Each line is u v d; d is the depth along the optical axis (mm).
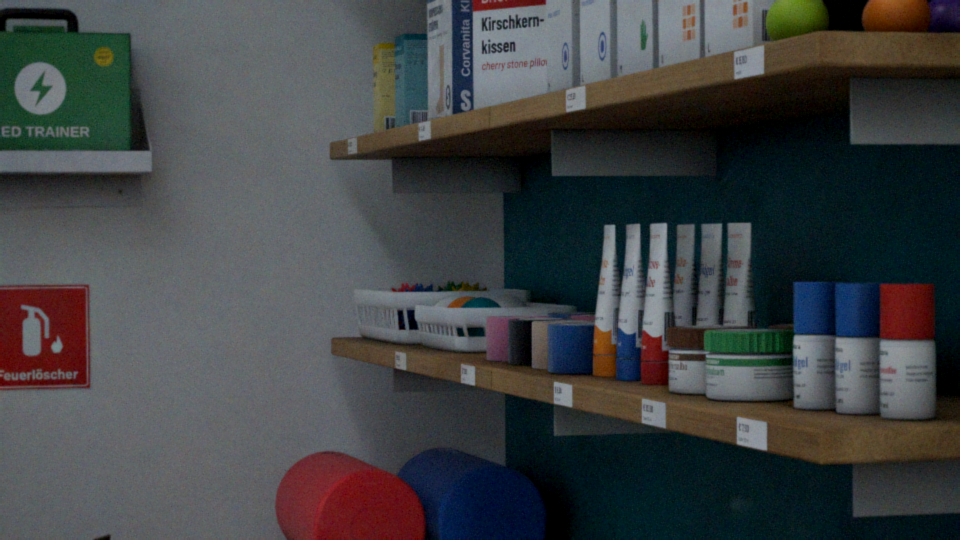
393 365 3010
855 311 1799
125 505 3420
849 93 1977
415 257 3524
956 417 1773
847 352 1802
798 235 2380
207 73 3445
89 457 3406
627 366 2276
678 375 2062
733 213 2556
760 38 1951
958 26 1837
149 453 3428
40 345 3385
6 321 3373
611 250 2344
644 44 2213
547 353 2485
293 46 3476
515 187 3376
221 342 3453
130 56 3309
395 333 3141
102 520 3412
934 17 1848
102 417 3411
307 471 3239
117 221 3414
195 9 3440
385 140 3042
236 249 3457
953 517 2047
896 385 1745
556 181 3207
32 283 3384
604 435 3011
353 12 3498
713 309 2293
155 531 3431
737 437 1825
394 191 3332
